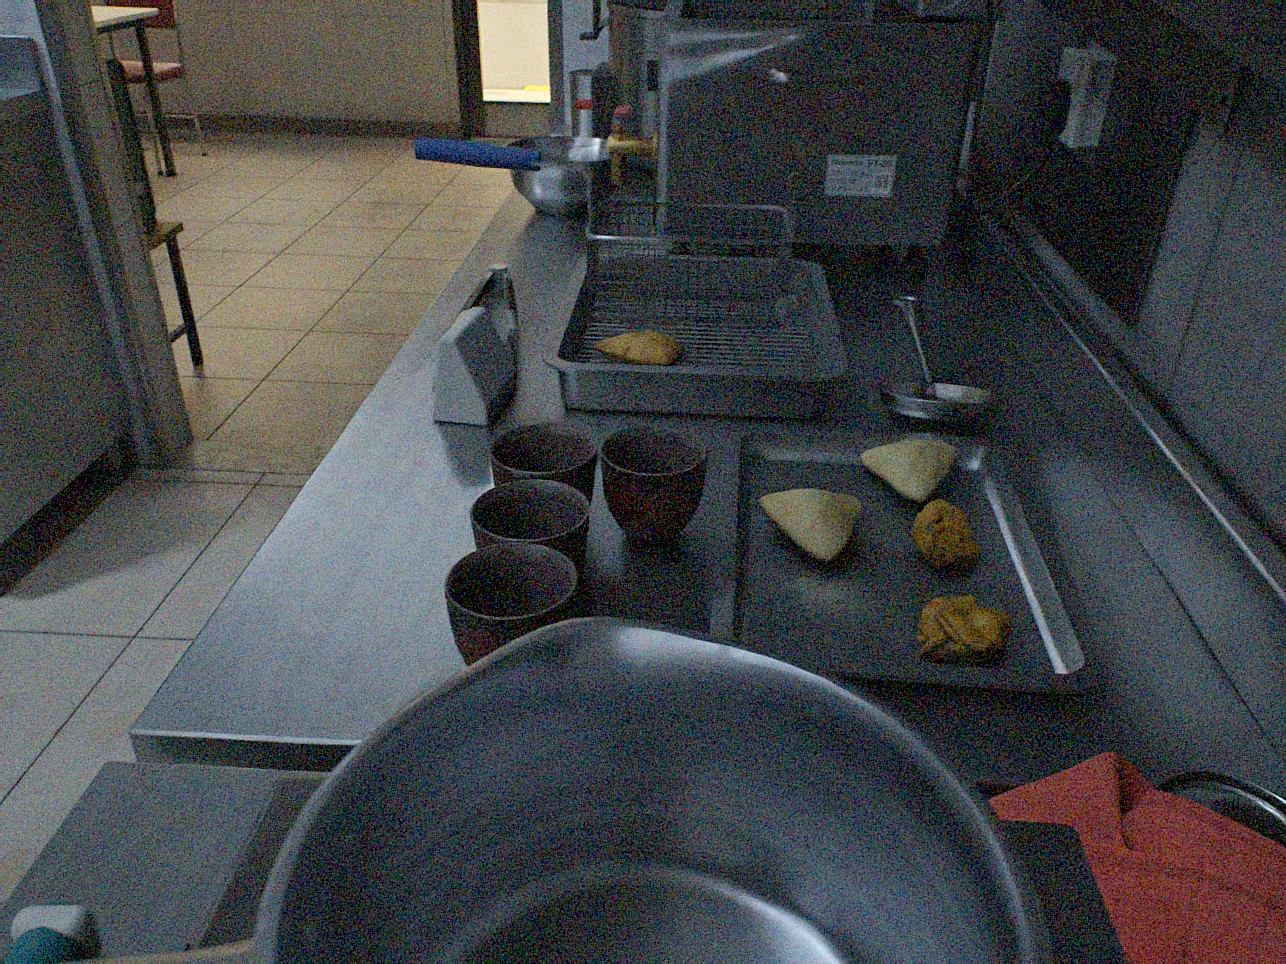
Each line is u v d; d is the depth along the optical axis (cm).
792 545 73.8
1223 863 42.2
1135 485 76.2
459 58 585.9
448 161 103.5
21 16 211.3
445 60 584.1
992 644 60.2
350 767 25.6
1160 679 62.1
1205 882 41.7
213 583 219.5
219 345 332.4
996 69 144.8
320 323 350.5
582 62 207.9
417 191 504.3
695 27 110.4
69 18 216.5
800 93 112.9
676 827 33.1
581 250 134.4
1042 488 81.8
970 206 114.0
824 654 63.3
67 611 210.6
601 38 205.5
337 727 57.6
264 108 604.2
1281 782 55.1
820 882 31.3
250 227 446.7
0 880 154.4
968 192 113.6
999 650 61.2
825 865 30.9
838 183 117.2
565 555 63.0
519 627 55.3
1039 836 41.2
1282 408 71.8
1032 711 59.5
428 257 414.9
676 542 74.3
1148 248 92.5
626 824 33.1
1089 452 85.2
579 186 142.7
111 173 233.1
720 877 33.5
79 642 202.1
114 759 175.4
